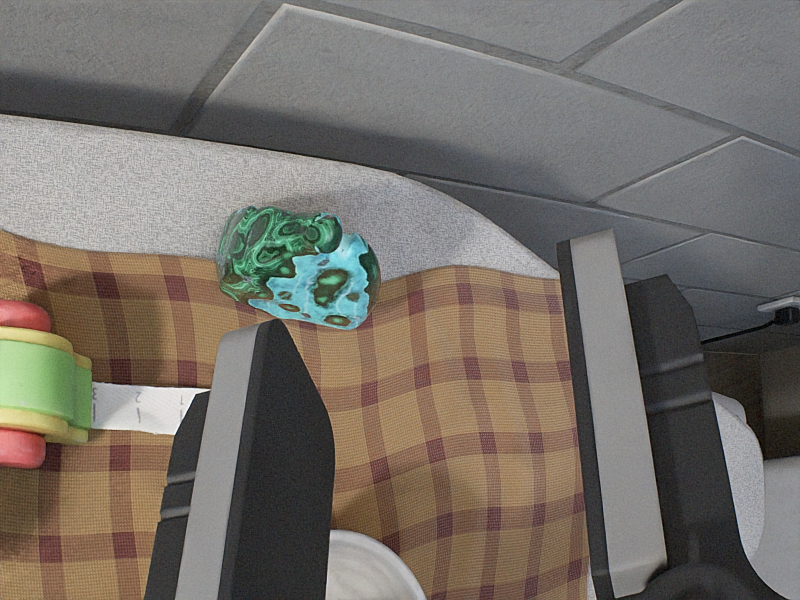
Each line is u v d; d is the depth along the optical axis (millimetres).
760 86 652
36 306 402
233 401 99
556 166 821
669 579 68
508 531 578
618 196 910
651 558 70
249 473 92
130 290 474
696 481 78
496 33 580
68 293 456
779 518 1399
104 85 619
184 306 488
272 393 102
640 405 80
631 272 1237
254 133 719
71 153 468
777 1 526
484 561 565
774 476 1417
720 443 79
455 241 591
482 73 634
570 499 609
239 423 96
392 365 549
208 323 494
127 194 481
